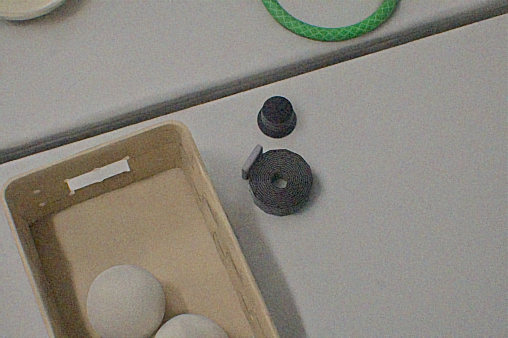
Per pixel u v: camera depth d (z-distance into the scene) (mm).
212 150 1038
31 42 1079
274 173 1011
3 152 1048
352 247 1004
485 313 982
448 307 984
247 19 1092
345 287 990
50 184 959
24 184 940
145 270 934
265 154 1016
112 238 1000
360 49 1106
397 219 1015
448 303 986
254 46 1081
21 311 977
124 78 1066
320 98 1061
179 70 1070
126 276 920
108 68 1070
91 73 1067
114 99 1057
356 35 1077
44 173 938
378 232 1010
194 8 1096
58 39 1081
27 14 1050
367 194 1024
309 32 1074
